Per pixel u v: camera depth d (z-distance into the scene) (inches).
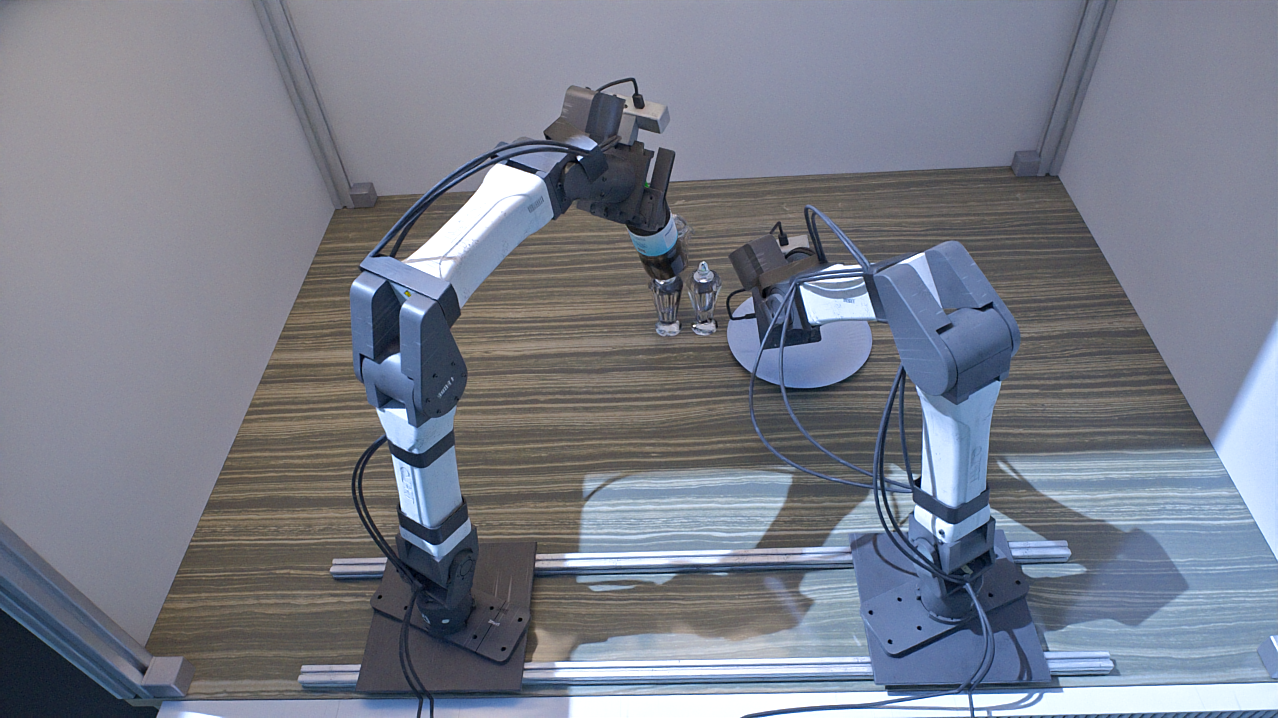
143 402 42.46
